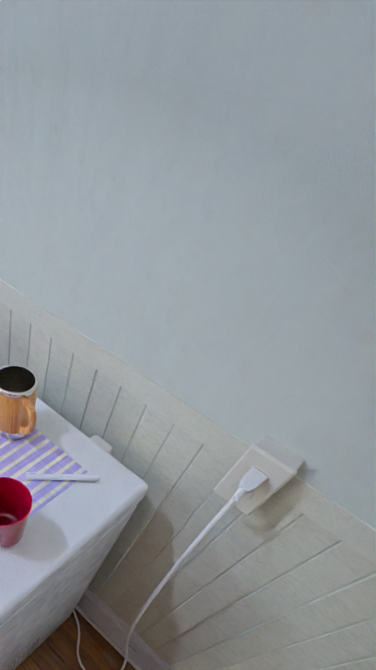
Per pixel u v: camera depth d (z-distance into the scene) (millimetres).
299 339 464
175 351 591
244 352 518
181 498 756
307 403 497
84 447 739
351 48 320
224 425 601
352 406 463
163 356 611
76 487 690
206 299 515
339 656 690
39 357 828
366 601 590
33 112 543
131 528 936
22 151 589
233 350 527
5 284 777
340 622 647
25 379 692
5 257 739
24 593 586
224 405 582
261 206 420
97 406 782
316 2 320
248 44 361
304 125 364
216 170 431
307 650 738
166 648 1154
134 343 636
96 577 1229
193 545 634
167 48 403
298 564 643
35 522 648
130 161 489
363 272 391
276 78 360
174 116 431
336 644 679
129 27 416
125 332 637
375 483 491
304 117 361
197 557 820
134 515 898
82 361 742
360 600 597
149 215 508
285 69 353
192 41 387
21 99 545
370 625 609
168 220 495
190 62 397
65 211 593
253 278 463
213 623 911
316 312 437
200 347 558
